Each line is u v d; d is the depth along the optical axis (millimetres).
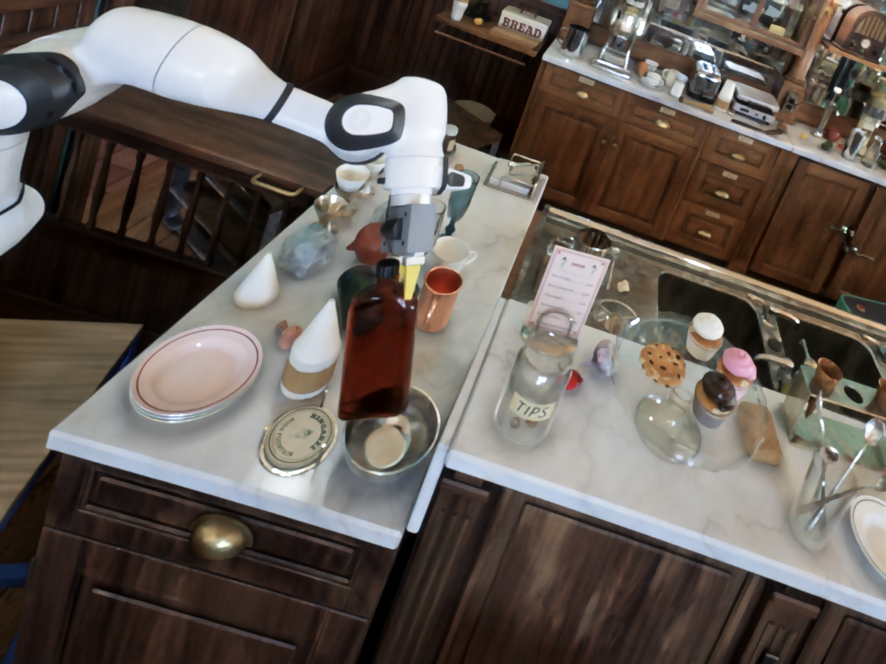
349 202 1407
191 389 906
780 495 943
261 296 1089
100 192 1621
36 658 917
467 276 1358
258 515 869
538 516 958
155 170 2529
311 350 952
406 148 885
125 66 775
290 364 955
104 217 2220
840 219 3250
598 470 868
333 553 879
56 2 1656
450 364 1123
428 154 893
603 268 1049
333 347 975
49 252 1656
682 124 3163
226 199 1622
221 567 883
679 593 981
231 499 833
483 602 998
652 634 996
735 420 1050
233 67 827
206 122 1537
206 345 973
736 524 871
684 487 894
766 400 1123
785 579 844
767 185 3216
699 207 3247
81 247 1653
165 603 905
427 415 976
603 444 910
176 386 903
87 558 882
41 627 906
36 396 1005
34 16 1632
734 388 900
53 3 1649
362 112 862
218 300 1075
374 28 3646
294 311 1108
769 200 3232
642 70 3344
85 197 2025
